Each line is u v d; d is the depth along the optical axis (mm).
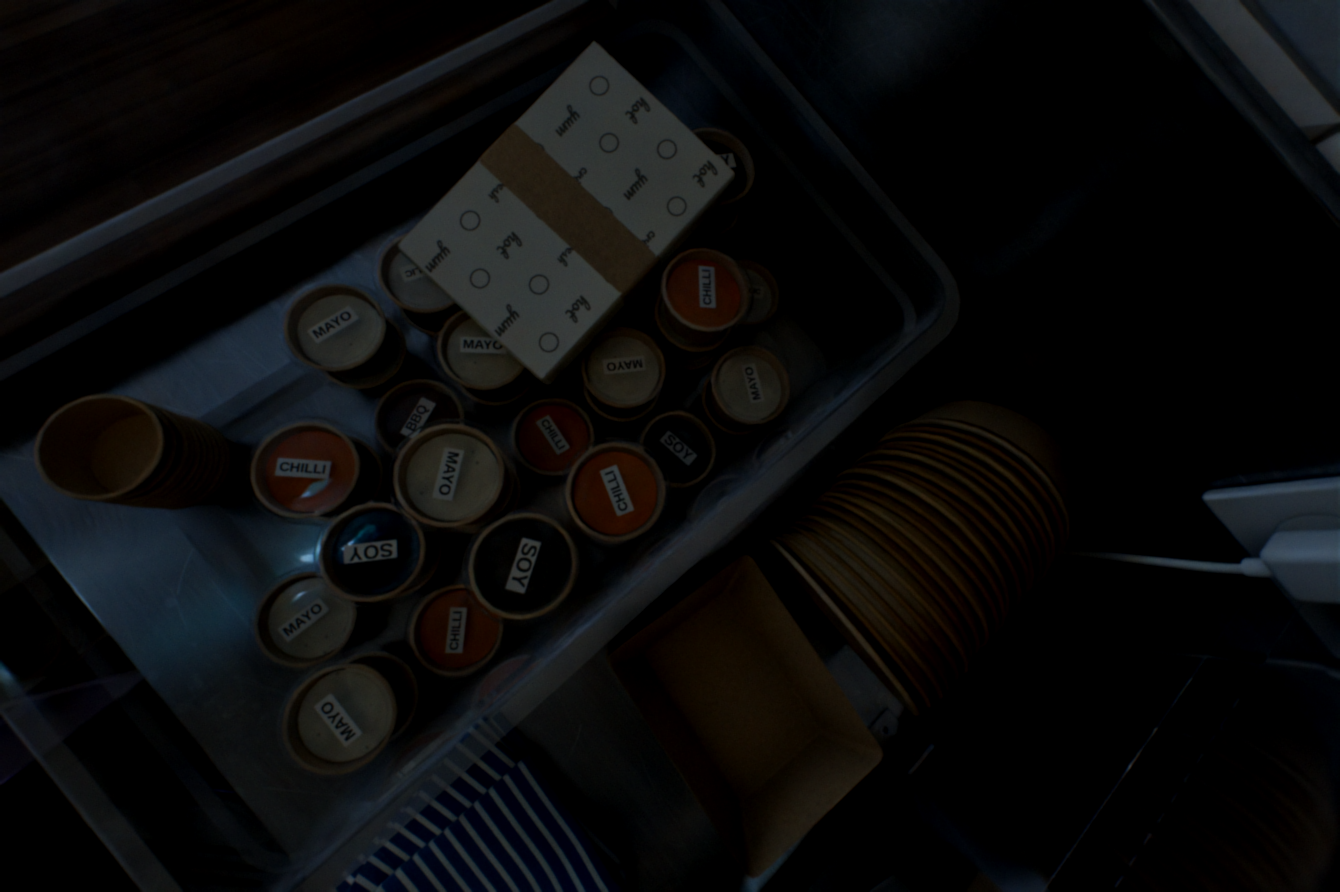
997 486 332
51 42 363
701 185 338
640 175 337
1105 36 221
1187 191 233
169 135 366
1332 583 258
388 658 345
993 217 306
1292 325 234
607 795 390
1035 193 281
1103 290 285
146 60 372
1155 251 256
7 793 1014
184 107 372
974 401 389
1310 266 218
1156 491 338
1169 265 255
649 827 392
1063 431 363
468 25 423
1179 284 257
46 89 357
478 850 350
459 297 332
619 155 336
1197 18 203
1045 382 349
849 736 372
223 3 390
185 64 377
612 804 390
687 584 428
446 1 423
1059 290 304
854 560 320
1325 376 237
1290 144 201
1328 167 202
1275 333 240
